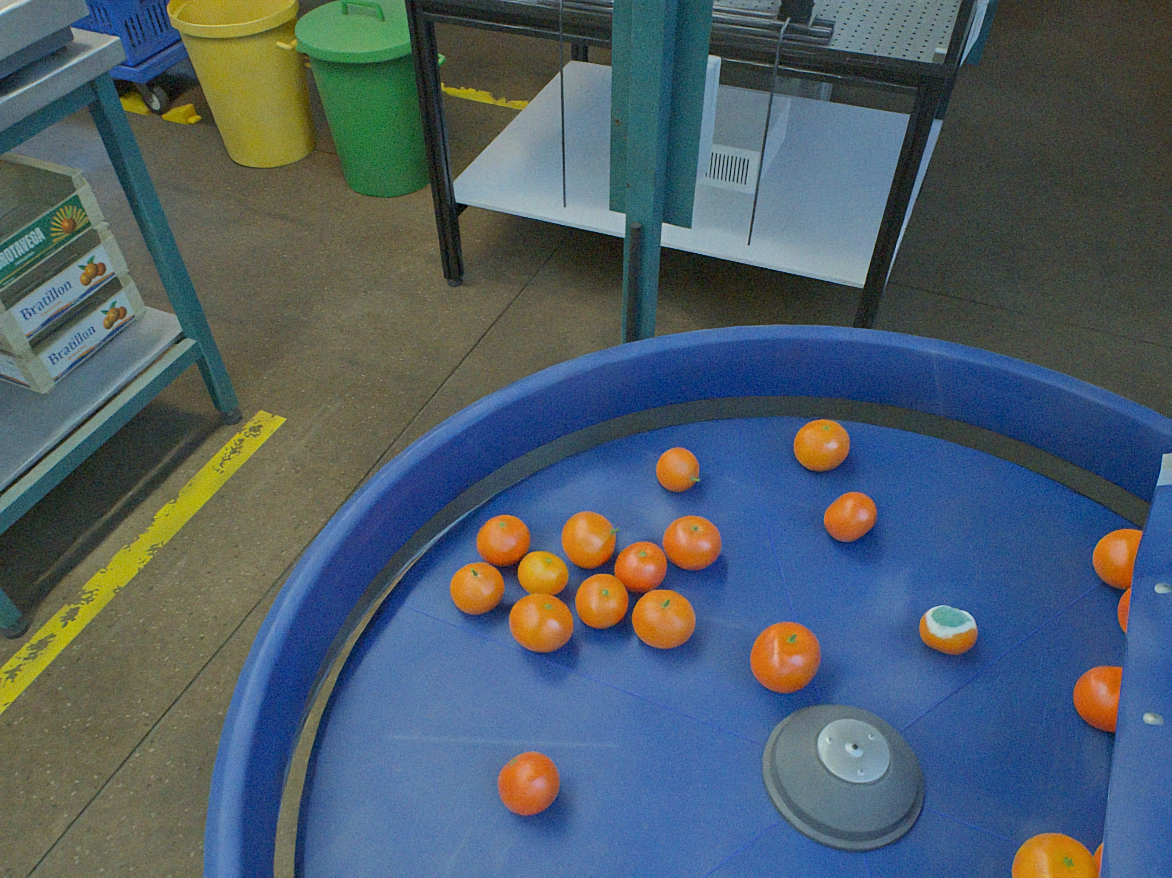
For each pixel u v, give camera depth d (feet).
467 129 9.690
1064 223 8.313
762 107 7.468
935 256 8.027
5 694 5.398
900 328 7.398
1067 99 9.829
